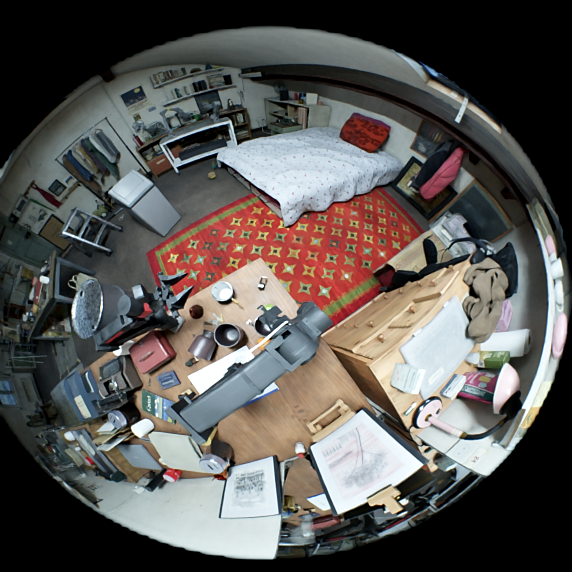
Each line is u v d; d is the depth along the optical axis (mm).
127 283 1615
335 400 581
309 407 582
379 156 1331
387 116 910
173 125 1498
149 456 496
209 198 1821
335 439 412
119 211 1974
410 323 457
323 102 1308
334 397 585
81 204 1667
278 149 1492
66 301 1077
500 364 191
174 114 1298
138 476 427
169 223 1662
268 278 729
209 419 199
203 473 489
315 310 327
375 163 1311
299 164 1385
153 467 468
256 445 543
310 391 600
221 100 1370
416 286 747
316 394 595
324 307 1406
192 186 1924
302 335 259
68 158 674
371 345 530
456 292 400
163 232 1663
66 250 1889
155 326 572
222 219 1708
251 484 362
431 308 407
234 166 1485
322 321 315
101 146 967
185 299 457
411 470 135
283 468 462
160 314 569
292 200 1284
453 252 1007
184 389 629
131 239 1779
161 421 586
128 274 1644
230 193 1815
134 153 1593
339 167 1326
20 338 721
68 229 1758
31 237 1125
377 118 1041
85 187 1475
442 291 430
